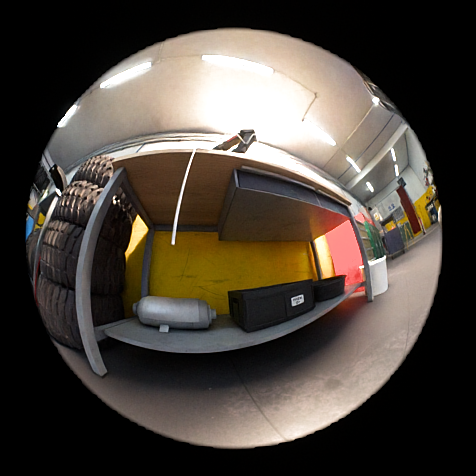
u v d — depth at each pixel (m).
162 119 1.301
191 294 0.761
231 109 1.404
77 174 0.179
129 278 0.660
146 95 0.640
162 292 0.707
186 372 0.242
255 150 1.856
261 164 0.451
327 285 0.540
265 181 0.479
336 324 0.422
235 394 0.144
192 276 0.814
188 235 0.928
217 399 0.119
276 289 0.455
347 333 0.278
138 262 0.731
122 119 0.835
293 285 0.480
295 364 0.247
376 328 0.150
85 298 0.128
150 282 0.707
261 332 0.353
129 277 0.663
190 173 0.463
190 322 0.386
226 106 1.334
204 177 0.497
